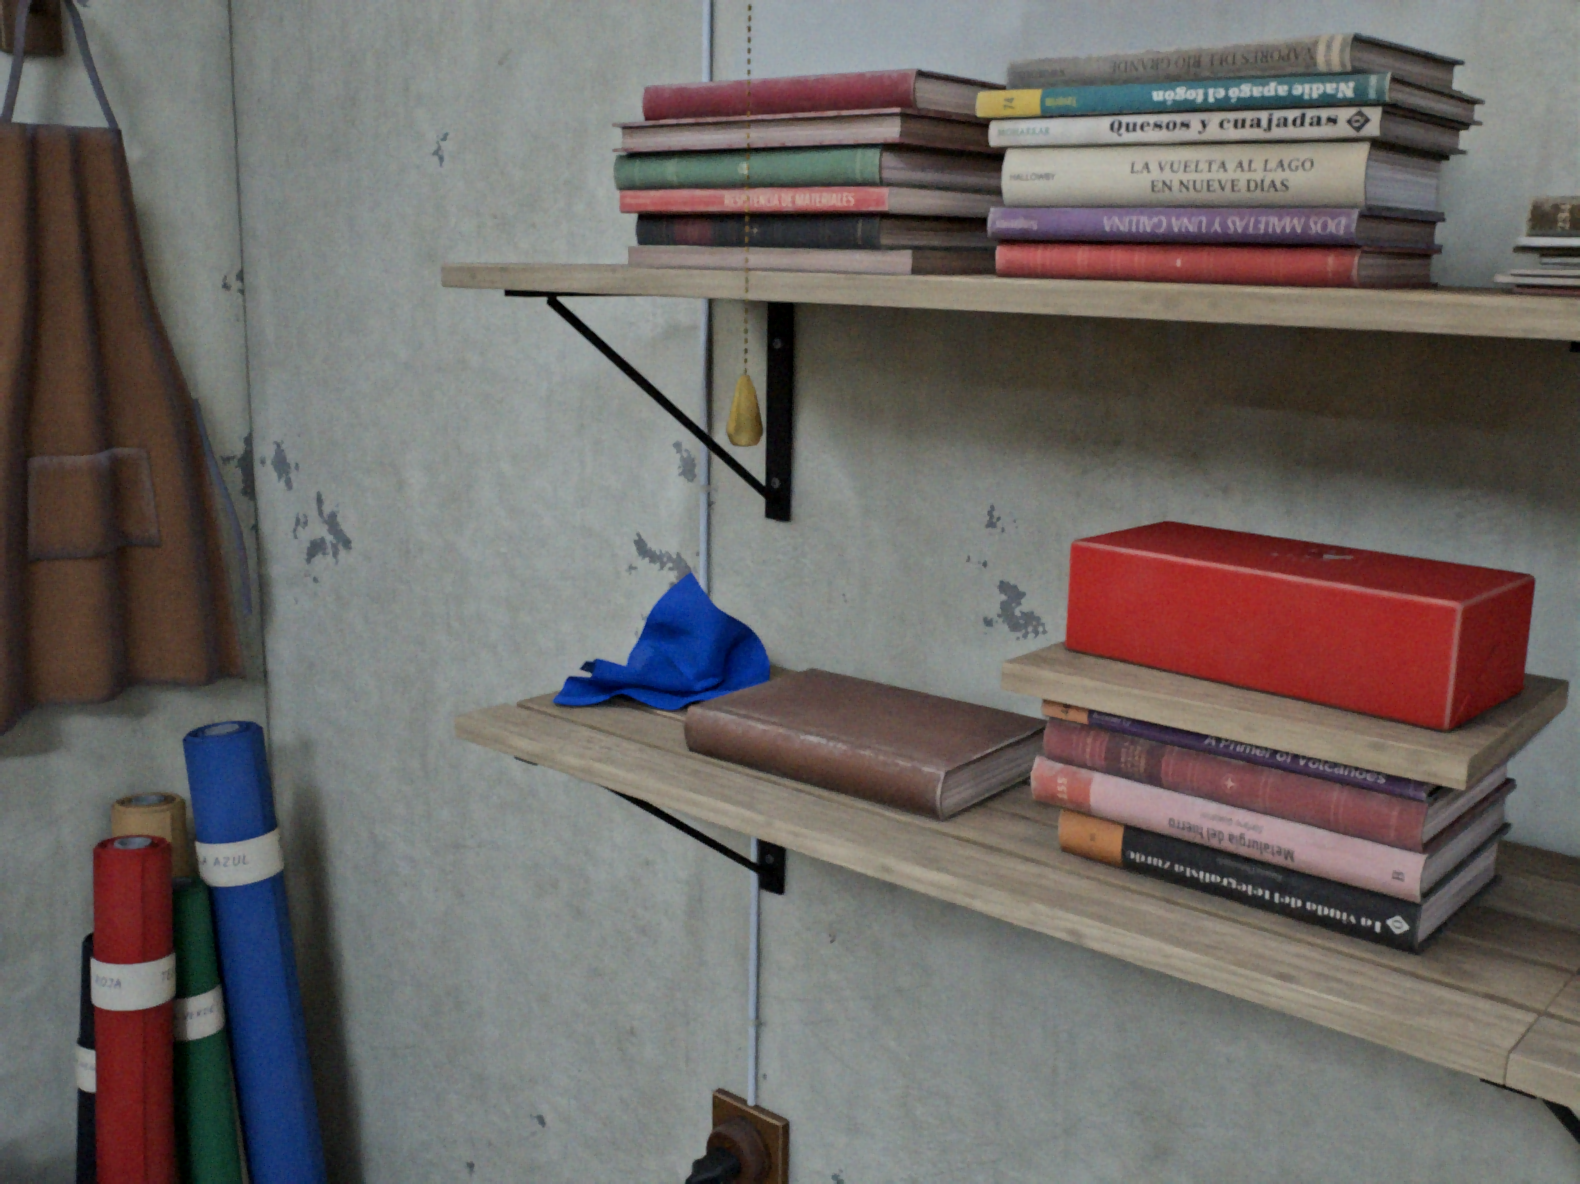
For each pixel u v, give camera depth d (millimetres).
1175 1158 1159
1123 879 889
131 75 1657
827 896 1347
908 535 1232
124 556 1689
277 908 1697
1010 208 874
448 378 1577
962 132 953
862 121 922
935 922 1274
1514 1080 699
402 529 1666
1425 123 804
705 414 1346
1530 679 877
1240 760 832
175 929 1630
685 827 1277
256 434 1825
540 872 1602
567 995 1604
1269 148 787
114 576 1669
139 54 1660
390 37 1555
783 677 1172
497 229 1494
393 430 1650
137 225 1636
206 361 1773
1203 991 1123
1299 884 828
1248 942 809
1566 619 925
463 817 1674
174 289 1731
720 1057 1467
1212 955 793
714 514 1365
